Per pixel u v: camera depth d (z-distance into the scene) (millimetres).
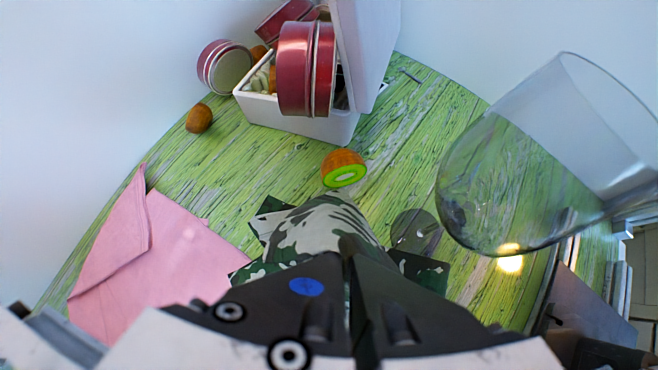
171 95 292
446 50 310
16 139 113
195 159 296
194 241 239
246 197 267
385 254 138
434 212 250
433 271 202
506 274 209
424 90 337
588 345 111
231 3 262
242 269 226
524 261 212
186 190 274
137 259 225
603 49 124
